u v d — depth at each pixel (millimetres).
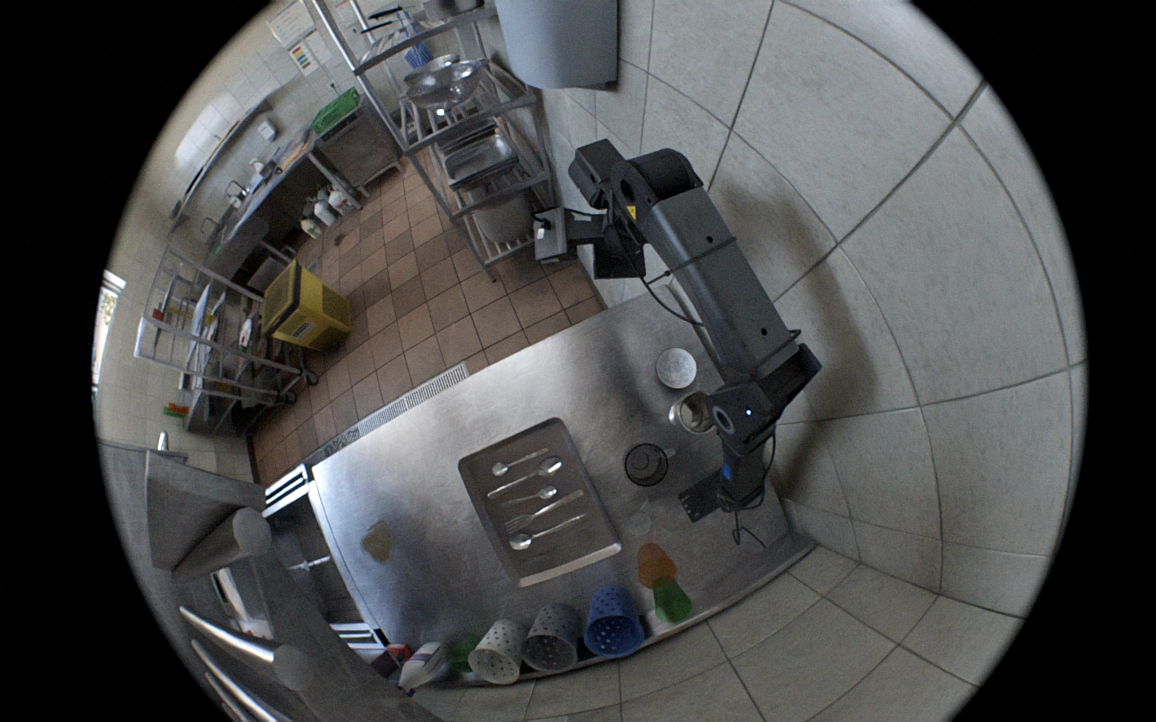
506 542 576
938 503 166
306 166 1489
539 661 415
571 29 244
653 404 624
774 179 259
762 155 252
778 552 496
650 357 644
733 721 183
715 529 565
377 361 1621
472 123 713
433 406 644
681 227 212
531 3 186
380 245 1814
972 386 114
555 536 576
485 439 625
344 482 615
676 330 653
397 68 1211
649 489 591
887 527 264
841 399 320
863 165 144
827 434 372
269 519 695
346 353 1649
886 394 237
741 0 93
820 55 93
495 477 605
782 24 91
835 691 135
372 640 538
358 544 580
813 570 407
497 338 1605
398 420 642
